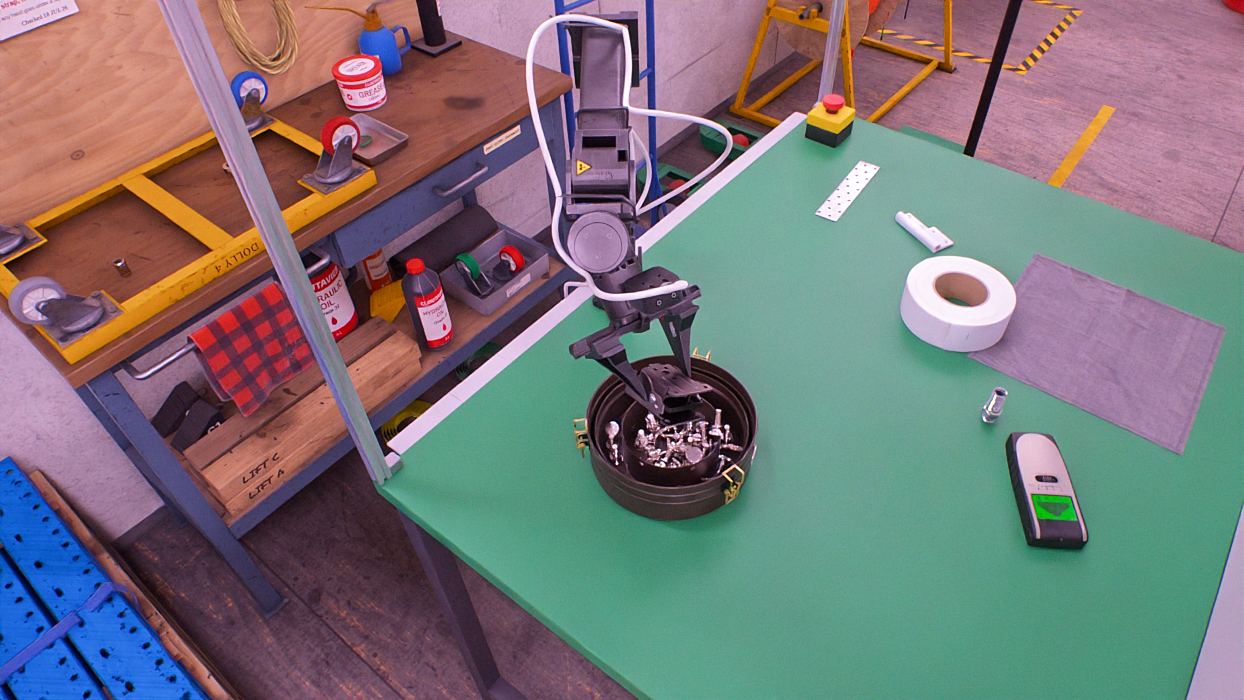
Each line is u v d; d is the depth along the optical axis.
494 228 2.239
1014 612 0.871
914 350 1.151
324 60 1.769
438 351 1.940
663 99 2.954
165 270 1.347
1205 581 0.889
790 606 0.882
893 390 1.099
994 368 1.123
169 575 1.891
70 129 1.420
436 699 1.681
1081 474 0.996
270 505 1.666
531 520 0.966
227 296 1.375
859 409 1.077
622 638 0.860
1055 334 1.167
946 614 0.871
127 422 1.320
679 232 1.352
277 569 1.900
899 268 1.278
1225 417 1.054
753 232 1.349
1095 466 1.004
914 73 3.562
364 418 0.924
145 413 1.824
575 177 0.842
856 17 2.831
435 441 1.052
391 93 1.760
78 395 1.641
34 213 1.433
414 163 1.560
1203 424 1.046
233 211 1.462
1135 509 0.958
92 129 1.450
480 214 2.224
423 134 1.635
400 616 1.813
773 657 0.843
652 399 0.892
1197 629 0.850
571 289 2.230
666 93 2.952
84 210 1.477
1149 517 0.950
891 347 1.156
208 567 1.905
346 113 1.703
